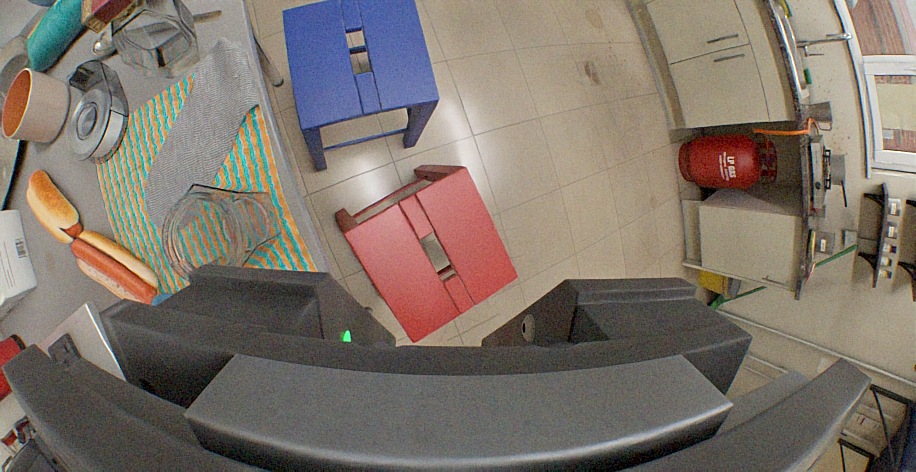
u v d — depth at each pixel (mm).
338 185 956
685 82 1121
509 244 1180
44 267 151
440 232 595
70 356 157
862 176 542
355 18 475
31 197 113
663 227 1481
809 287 1019
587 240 1302
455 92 1024
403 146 1002
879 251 444
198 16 190
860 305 631
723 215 1214
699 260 1518
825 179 702
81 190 172
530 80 1104
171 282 227
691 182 1534
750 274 1127
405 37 512
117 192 192
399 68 520
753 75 763
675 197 1489
